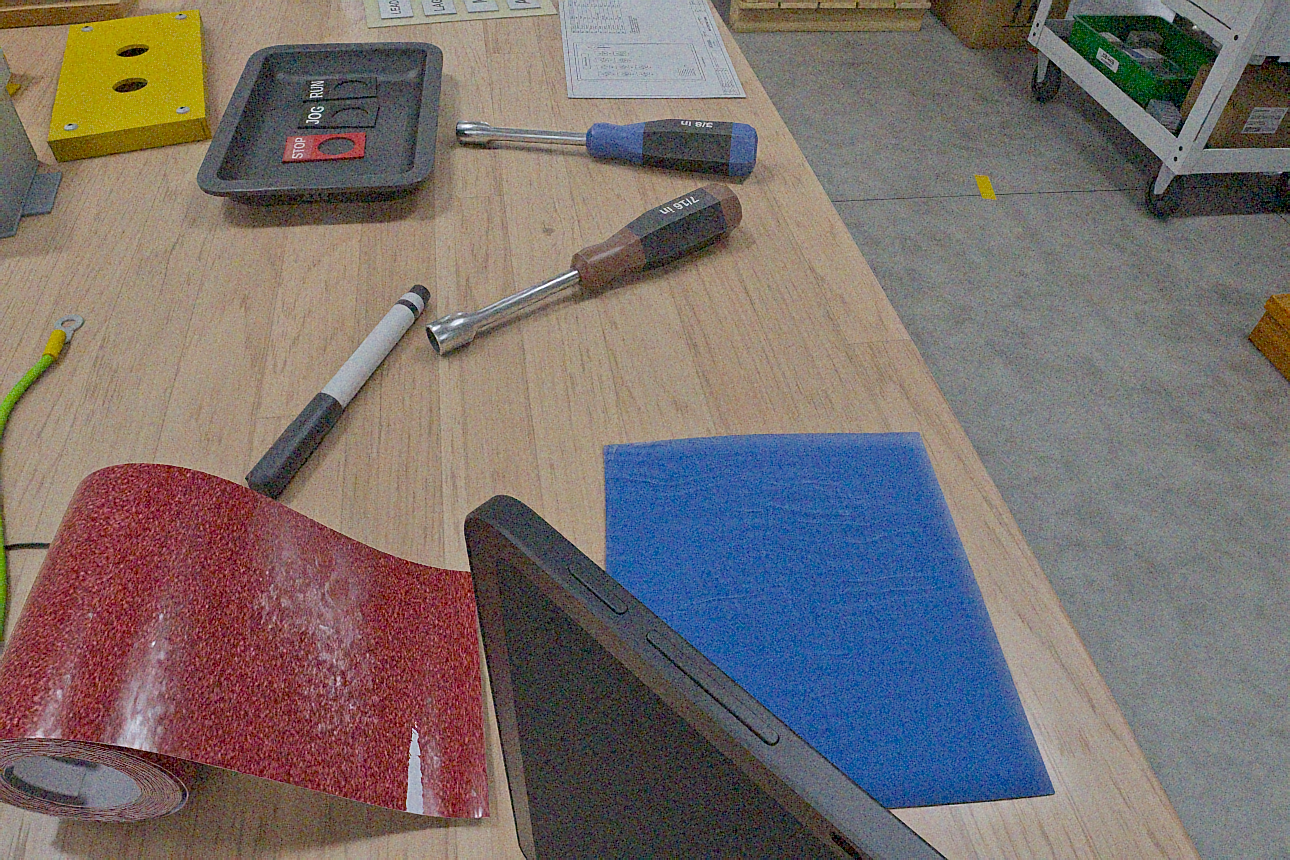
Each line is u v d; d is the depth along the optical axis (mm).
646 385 409
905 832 104
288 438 357
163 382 394
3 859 253
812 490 369
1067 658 321
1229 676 1313
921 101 2591
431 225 488
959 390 1725
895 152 2365
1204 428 1690
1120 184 2328
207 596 263
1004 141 2451
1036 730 301
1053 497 1546
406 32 664
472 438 381
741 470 375
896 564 345
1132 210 2238
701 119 590
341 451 372
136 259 455
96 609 245
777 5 2787
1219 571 1451
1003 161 2370
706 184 533
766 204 521
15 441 365
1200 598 1411
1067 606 1389
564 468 372
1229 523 1525
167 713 235
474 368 411
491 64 632
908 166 2317
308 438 361
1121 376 1782
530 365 414
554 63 638
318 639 281
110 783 259
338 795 253
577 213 504
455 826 269
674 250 461
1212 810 1168
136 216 482
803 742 111
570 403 399
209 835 262
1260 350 1868
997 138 2460
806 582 338
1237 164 2096
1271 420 1717
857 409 406
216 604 263
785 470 376
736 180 538
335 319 430
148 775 238
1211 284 2031
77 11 651
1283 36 1848
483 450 376
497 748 287
